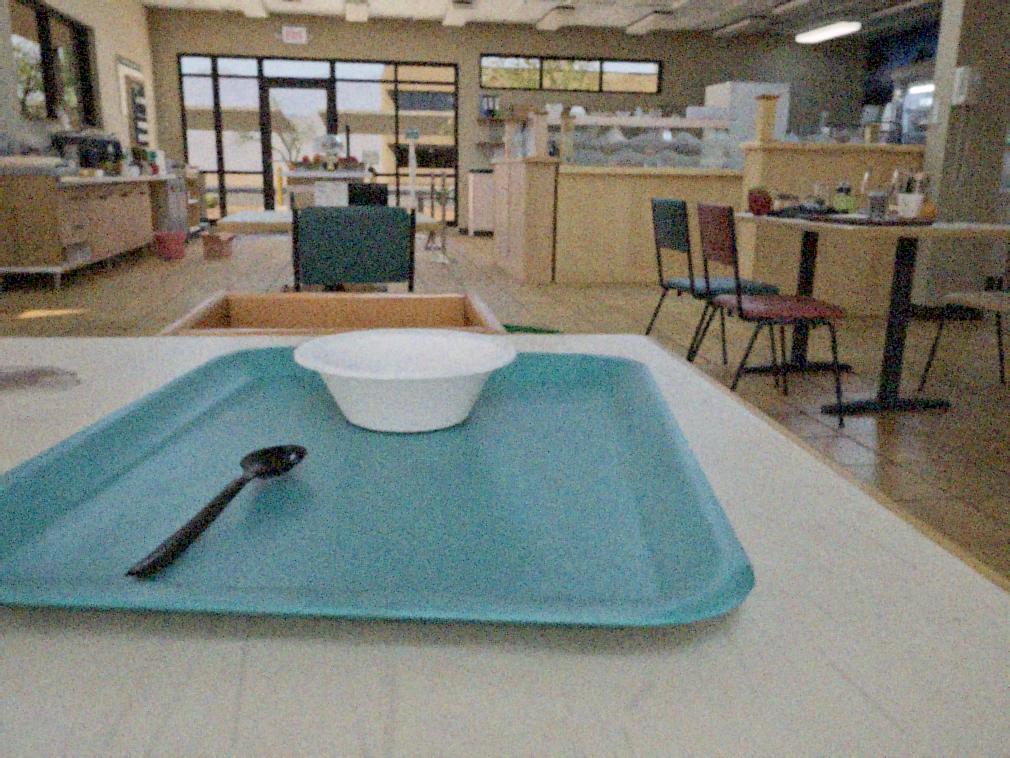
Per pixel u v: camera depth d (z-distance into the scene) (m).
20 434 0.564
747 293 3.777
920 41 12.115
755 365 4.167
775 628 0.337
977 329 5.459
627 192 7.357
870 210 3.194
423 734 0.270
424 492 0.465
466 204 12.907
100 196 7.269
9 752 0.259
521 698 0.290
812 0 9.878
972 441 3.119
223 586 0.317
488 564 0.381
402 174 12.723
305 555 0.387
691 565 0.358
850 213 3.792
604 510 0.444
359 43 12.125
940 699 0.293
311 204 3.983
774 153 5.583
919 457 2.930
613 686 0.297
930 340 5.066
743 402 0.676
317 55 12.071
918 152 5.747
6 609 0.342
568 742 0.268
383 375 0.522
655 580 0.368
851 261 5.855
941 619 0.346
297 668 0.305
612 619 0.299
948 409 3.547
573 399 0.661
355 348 0.637
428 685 0.296
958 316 5.793
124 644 0.318
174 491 0.461
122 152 8.186
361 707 0.283
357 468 0.501
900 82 8.785
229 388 0.663
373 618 0.331
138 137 9.187
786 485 0.494
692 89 13.059
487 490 0.469
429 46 12.288
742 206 5.874
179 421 0.574
